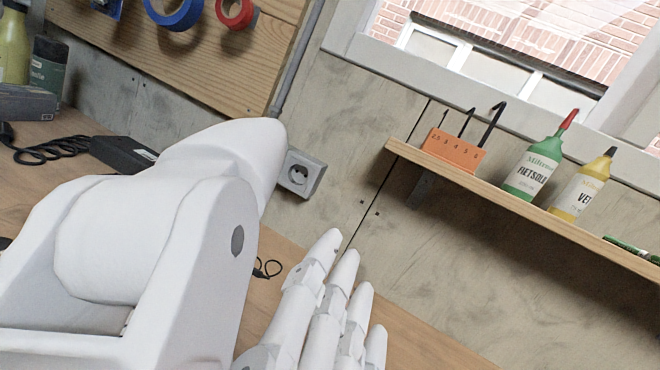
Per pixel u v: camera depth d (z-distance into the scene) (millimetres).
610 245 268
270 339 73
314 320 100
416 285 446
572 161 355
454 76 375
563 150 351
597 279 368
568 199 314
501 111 332
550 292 388
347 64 420
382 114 417
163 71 503
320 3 404
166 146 554
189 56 481
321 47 423
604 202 352
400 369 325
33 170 355
